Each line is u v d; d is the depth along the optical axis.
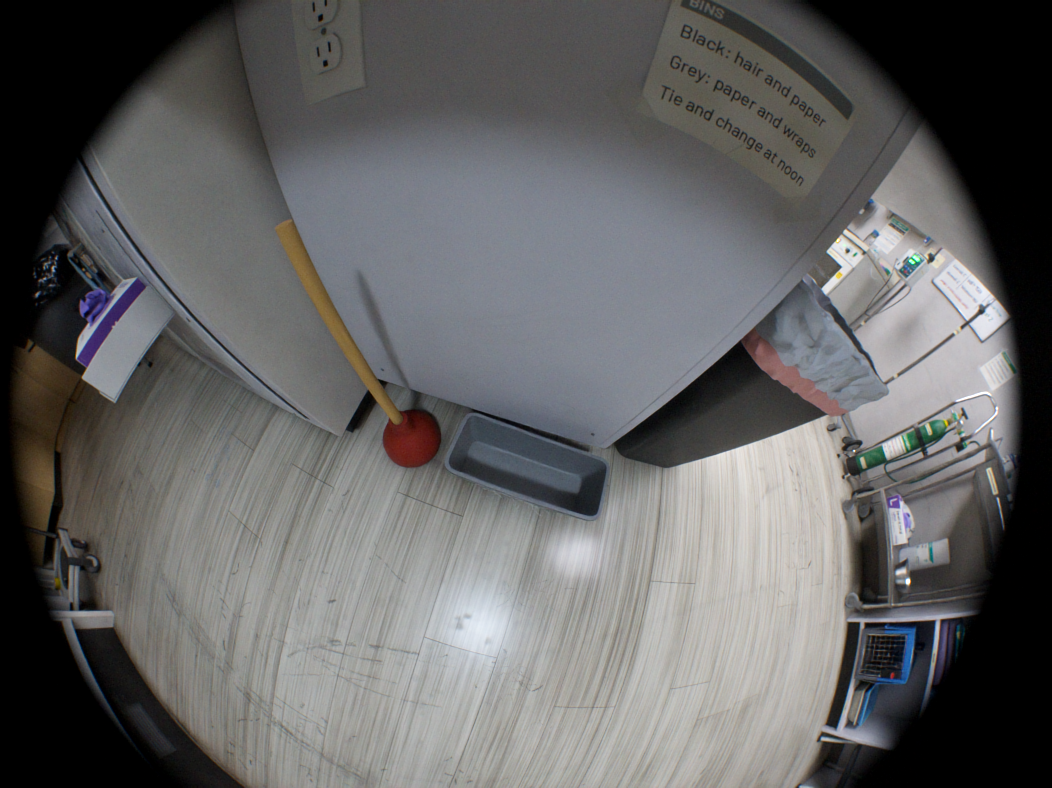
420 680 0.303
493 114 0.092
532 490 0.516
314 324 0.284
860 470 0.577
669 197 0.112
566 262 0.185
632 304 0.200
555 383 0.343
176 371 0.483
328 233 0.193
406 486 0.486
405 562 0.416
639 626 0.394
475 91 0.078
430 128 0.103
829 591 0.390
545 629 0.386
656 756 0.204
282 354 0.243
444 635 0.359
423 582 0.404
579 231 0.158
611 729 0.264
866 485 0.582
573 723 0.276
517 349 0.303
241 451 0.439
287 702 0.191
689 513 0.525
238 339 0.171
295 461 0.463
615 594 0.428
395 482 0.486
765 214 0.087
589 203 0.136
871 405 0.630
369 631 0.335
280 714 0.164
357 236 0.196
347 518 0.434
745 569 0.457
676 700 0.291
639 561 0.464
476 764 0.206
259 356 0.207
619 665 0.349
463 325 0.289
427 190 0.149
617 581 0.442
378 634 0.336
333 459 0.484
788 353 0.158
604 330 0.238
